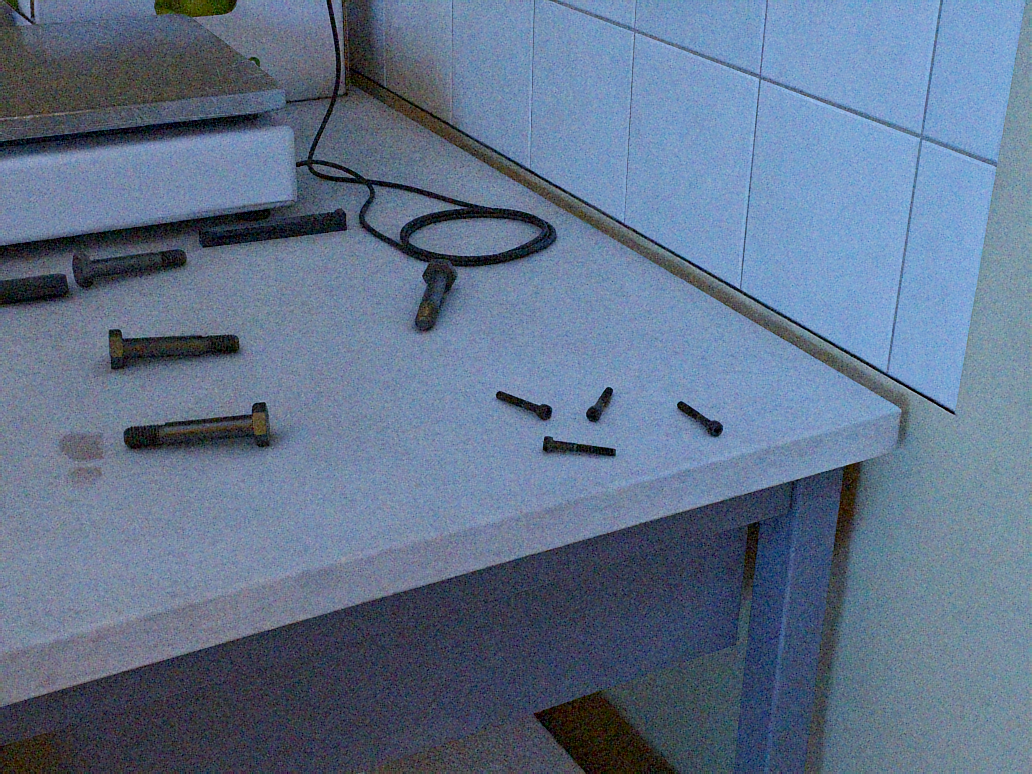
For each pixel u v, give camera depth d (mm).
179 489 758
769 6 923
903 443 893
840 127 886
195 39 1213
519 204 1172
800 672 940
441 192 1195
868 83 857
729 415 844
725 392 870
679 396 865
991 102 777
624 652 907
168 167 1060
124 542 711
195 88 1073
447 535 727
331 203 1166
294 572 692
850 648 981
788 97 924
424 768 1174
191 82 1088
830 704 1015
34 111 1011
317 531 723
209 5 1567
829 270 922
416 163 1264
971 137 794
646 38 1053
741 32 954
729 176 996
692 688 1178
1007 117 769
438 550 728
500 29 1243
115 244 1076
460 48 1317
